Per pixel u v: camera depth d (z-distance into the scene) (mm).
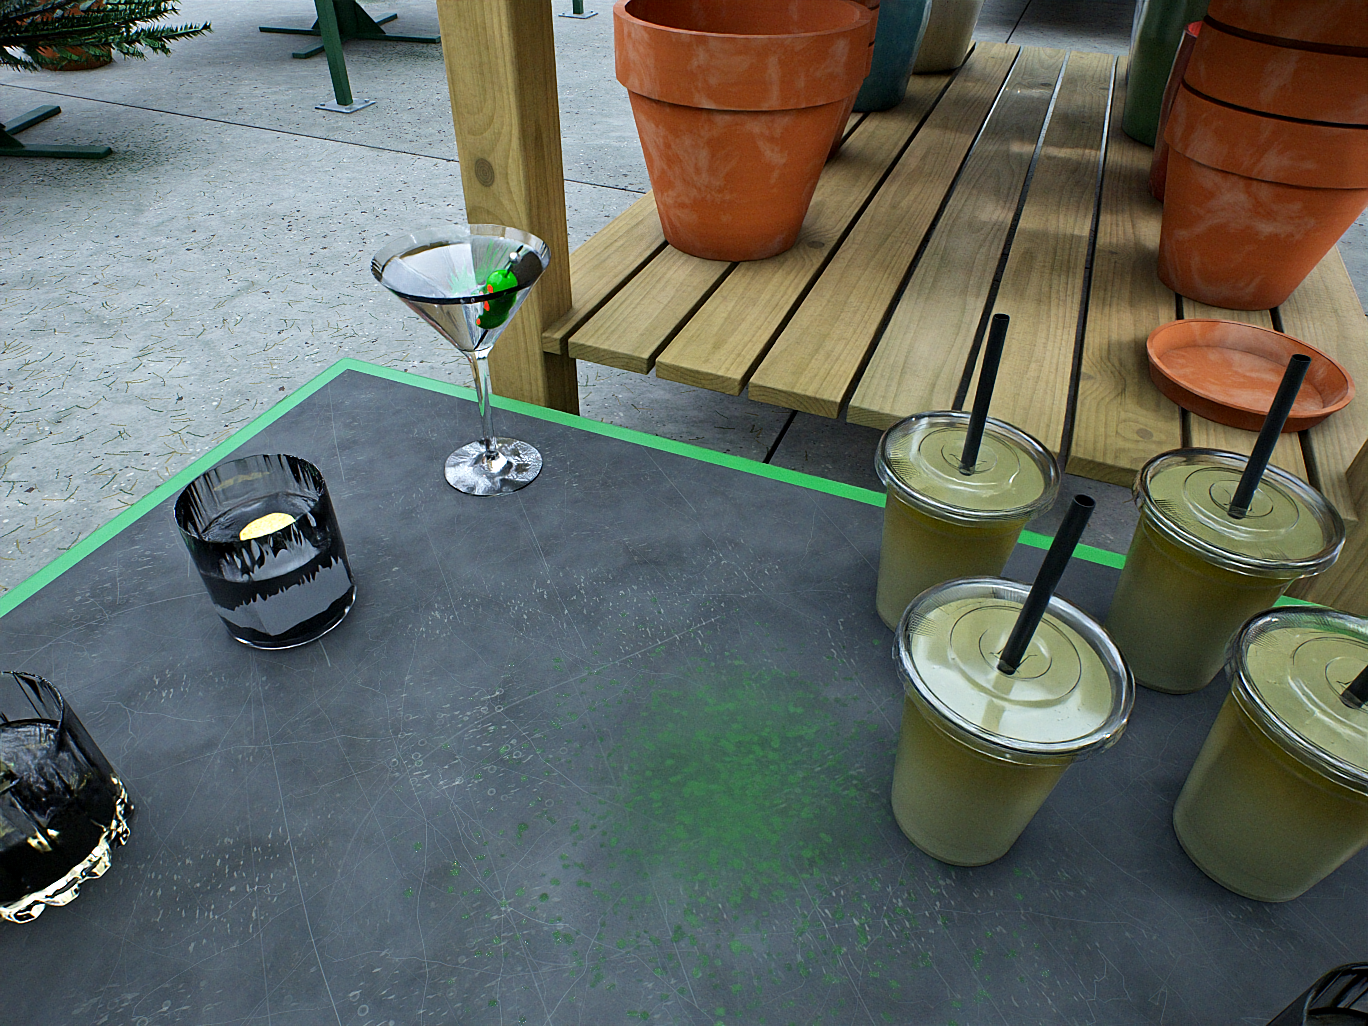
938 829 420
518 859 436
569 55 2526
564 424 736
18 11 1871
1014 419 764
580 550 612
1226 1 803
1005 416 768
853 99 1230
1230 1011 387
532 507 647
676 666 533
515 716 503
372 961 397
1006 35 2831
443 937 406
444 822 451
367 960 398
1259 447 445
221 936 405
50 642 539
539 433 720
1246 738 385
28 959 396
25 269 1389
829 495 664
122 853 435
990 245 1055
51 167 1746
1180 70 1085
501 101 733
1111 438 745
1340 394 765
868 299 938
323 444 703
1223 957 405
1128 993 392
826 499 660
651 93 874
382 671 526
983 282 975
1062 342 873
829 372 820
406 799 461
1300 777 365
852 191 1187
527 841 444
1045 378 819
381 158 1820
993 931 413
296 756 480
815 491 667
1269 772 377
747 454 1040
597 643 546
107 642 540
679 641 549
